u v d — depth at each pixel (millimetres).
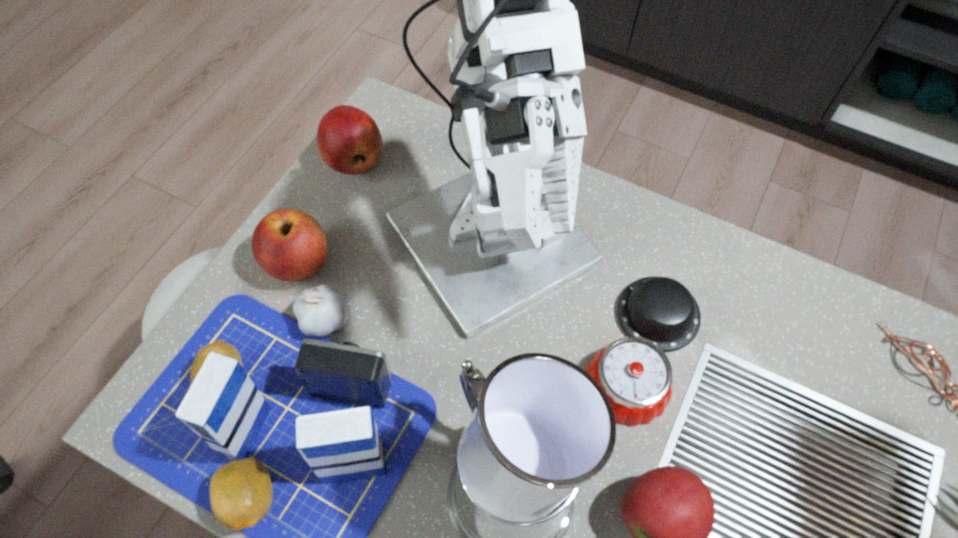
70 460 1347
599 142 1772
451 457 604
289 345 651
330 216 730
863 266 1597
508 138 425
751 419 627
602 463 414
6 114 1791
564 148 451
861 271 1590
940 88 1617
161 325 663
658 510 520
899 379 647
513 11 455
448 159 771
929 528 580
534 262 690
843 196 1697
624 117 1817
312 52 1921
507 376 460
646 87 1873
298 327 661
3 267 1562
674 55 1711
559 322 671
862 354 659
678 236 724
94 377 1433
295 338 655
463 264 688
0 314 1503
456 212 719
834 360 655
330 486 587
